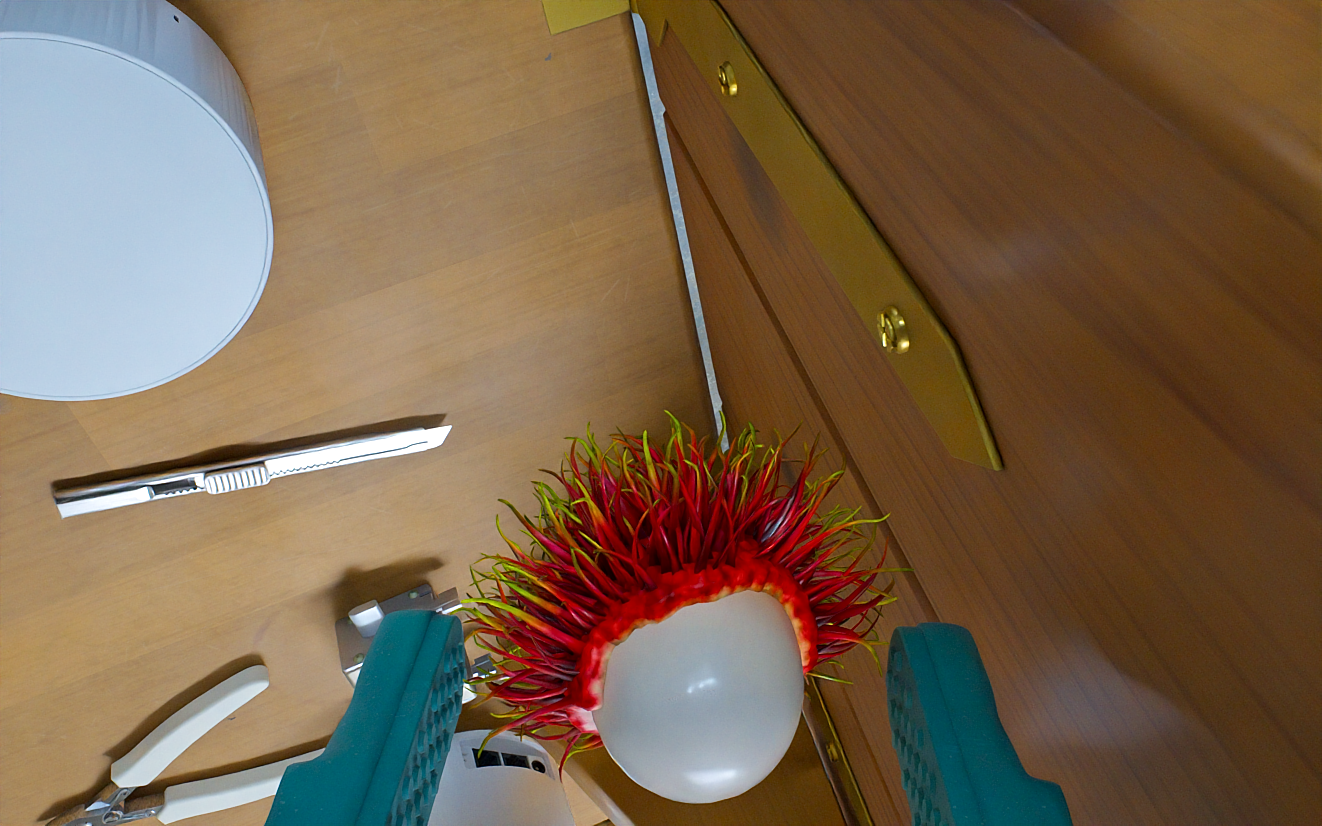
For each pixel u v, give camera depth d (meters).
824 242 0.219
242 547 0.465
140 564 0.453
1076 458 0.134
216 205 0.310
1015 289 0.138
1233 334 0.095
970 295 0.153
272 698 0.519
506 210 0.417
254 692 0.498
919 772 0.149
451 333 0.439
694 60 0.303
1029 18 0.114
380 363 0.436
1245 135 0.088
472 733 0.564
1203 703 0.120
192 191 0.306
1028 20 0.114
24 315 0.309
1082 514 0.137
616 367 0.476
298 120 0.373
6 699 0.469
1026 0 0.114
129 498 0.425
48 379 0.323
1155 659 0.129
